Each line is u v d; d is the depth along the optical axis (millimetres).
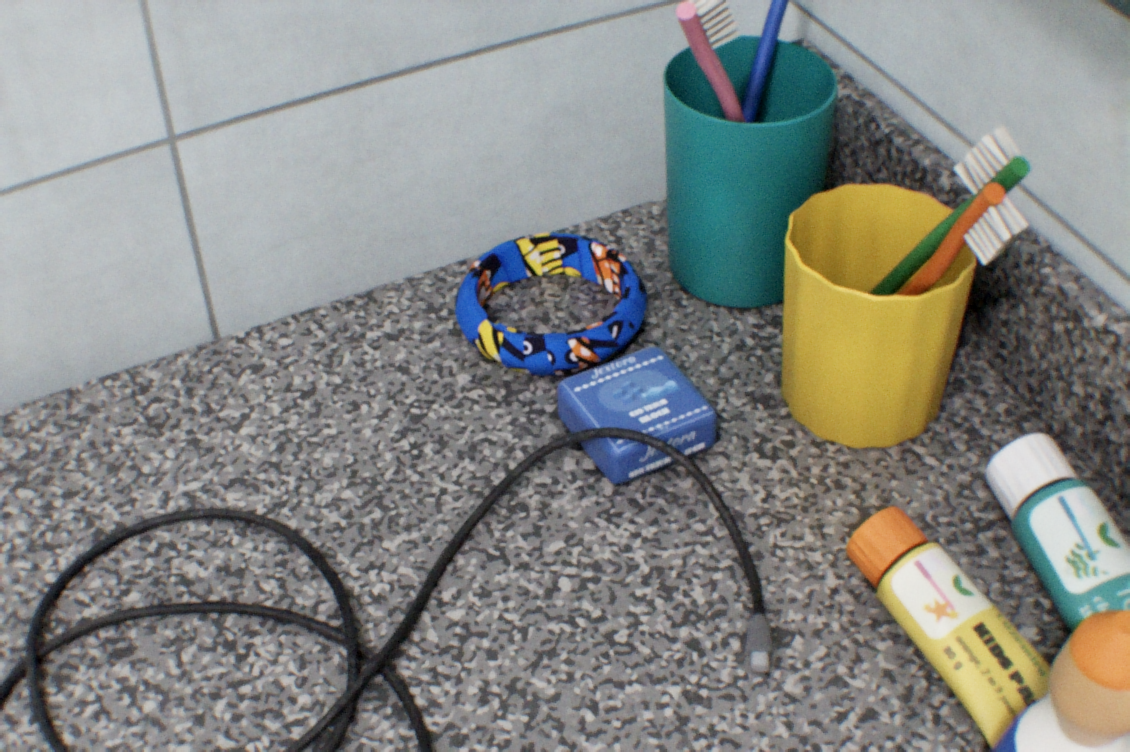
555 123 746
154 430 642
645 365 625
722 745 517
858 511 592
